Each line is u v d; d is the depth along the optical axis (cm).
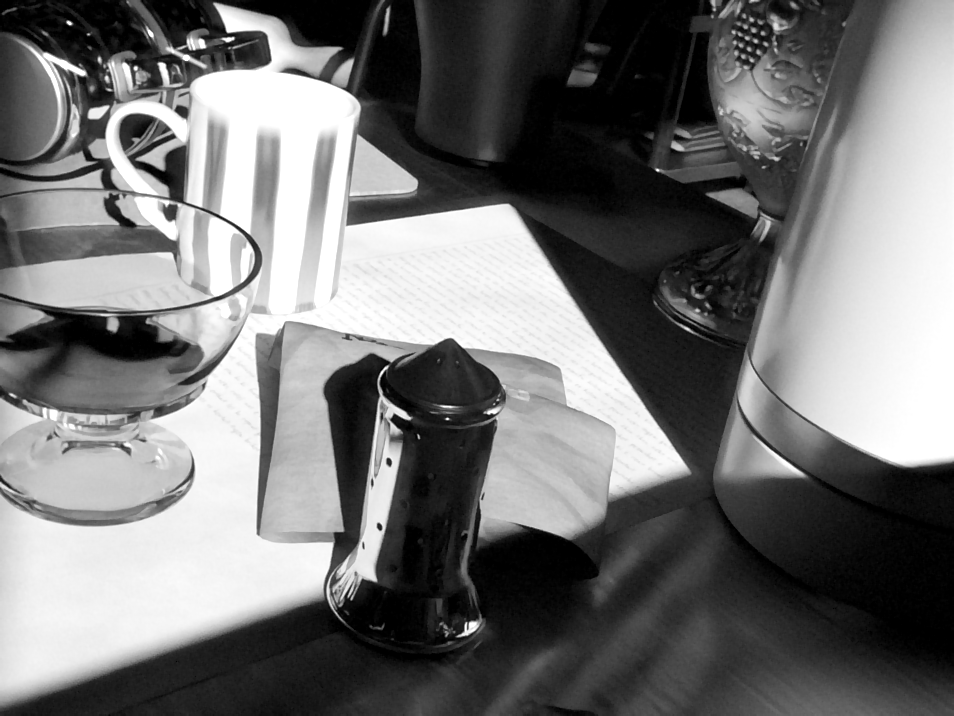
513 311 71.5
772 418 52.7
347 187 66.7
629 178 94.4
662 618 49.6
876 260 47.6
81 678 42.1
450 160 91.9
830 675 48.1
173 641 44.3
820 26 63.7
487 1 82.3
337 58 100.3
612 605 49.8
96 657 43.1
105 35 73.0
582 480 51.6
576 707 44.5
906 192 46.3
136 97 74.6
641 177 95.0
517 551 51.7
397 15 429.7
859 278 48.2
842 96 48.9
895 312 47.4
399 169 87.8
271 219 64.3
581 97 94.1
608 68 95.5
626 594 50.5
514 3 82.2
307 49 101.7
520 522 48.2
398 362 44.4
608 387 65.4
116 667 42.8
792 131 66.4
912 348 47.4
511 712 43.8
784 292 52.0
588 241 82.4
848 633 50.6
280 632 45.5
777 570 53.6
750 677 47.3
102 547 48.2
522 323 70.4
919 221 46.2
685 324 72.3
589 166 95.4
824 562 51.8
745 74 66.5
